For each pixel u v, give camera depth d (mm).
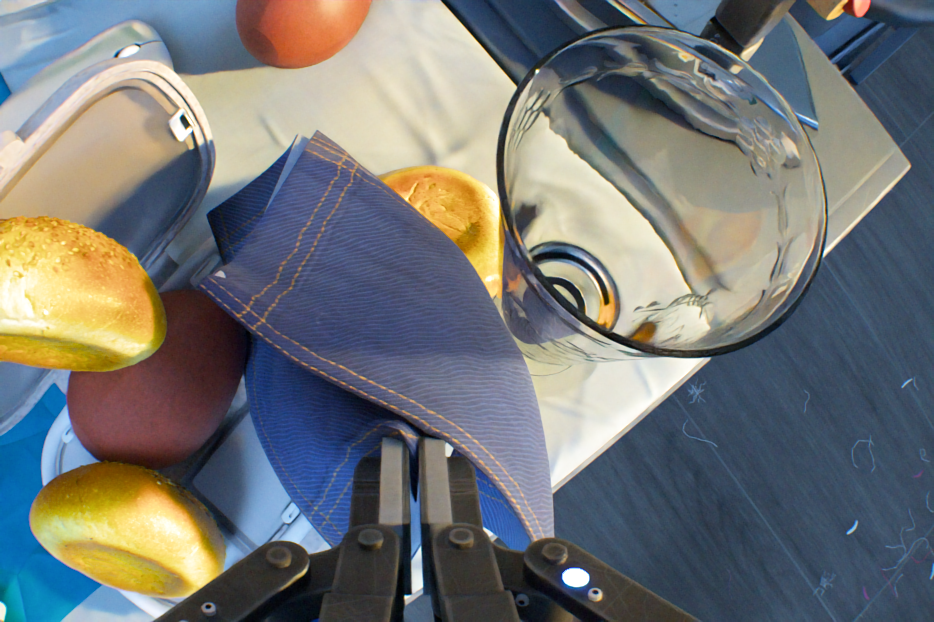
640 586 127
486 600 117
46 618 253
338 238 217
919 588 1186
